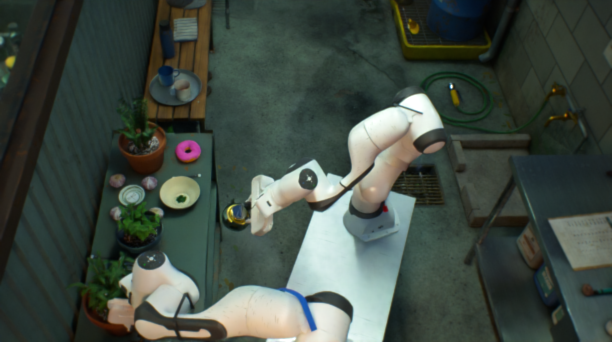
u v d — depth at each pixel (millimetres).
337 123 3672
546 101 3080
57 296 1928
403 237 2251
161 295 1394
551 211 2271
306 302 1271
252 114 3687
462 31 3970
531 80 3517
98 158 2423
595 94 2864
